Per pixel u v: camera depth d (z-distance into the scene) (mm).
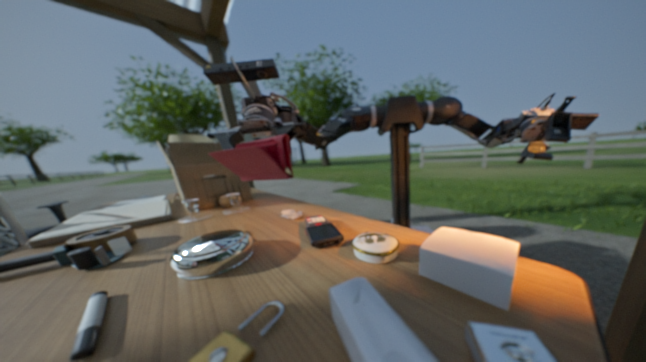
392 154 698
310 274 299
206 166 775
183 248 332
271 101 388
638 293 275
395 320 150
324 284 273
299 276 295
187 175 734
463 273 232
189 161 733
